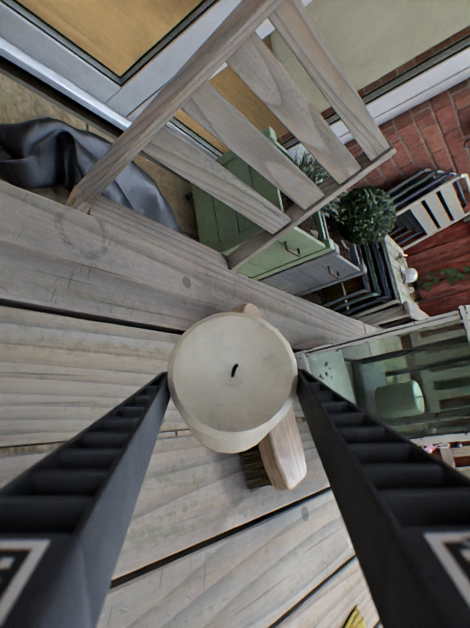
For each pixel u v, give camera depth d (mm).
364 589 554
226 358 195
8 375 259
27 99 1263
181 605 313
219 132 678
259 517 444
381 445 114
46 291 297
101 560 90
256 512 416
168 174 1755
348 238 1917
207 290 457
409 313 1812
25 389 265
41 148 1115
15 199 297
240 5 545
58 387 284
